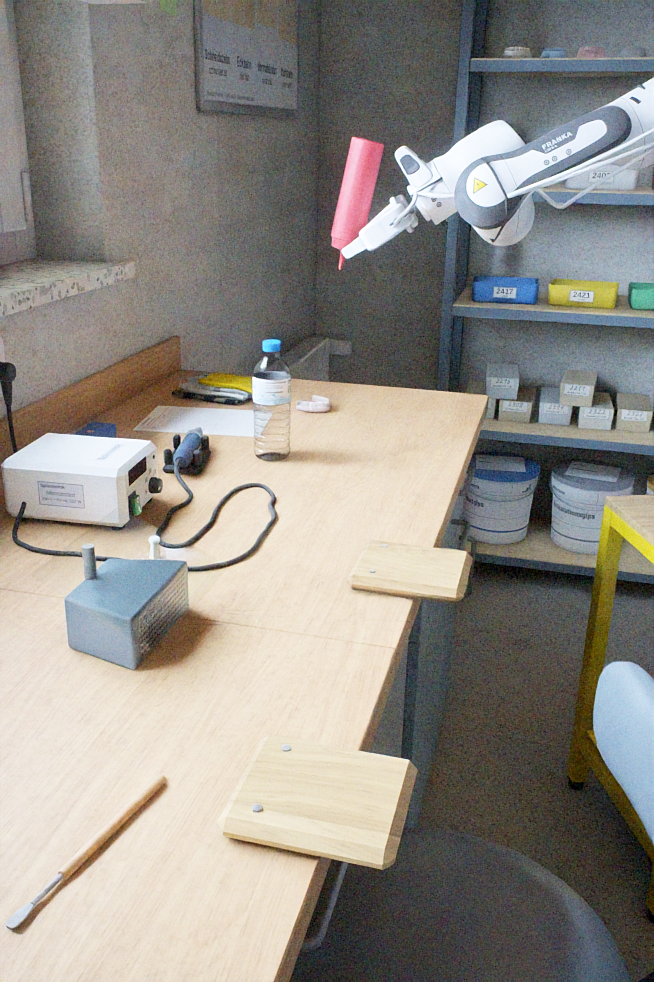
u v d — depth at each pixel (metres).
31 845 0.628
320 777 0.672
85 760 0.714
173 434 1.492
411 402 1.699
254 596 0.972
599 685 0.888
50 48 1.475
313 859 0.620
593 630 1.769
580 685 1.838
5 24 1.418
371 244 1.421
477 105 2.568
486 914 0.887
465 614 2.600
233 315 2.220
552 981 0.817
